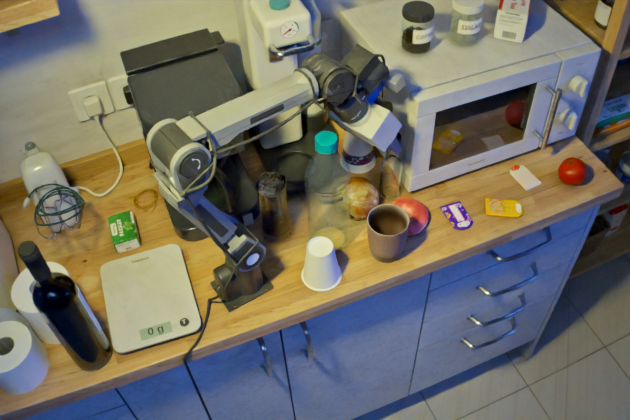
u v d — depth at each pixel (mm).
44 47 1206
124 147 1446
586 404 1946
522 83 1256
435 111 1212
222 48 1384
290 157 1433
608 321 2151
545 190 1373
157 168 932
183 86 1147
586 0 1526
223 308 1199
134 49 1224
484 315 1651
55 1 953
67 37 1213
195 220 992
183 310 1177
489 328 1730
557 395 1976
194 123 905
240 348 1277
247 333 1171
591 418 1912
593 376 2012
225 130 915
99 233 1333
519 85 1256
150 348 1143
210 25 1331
